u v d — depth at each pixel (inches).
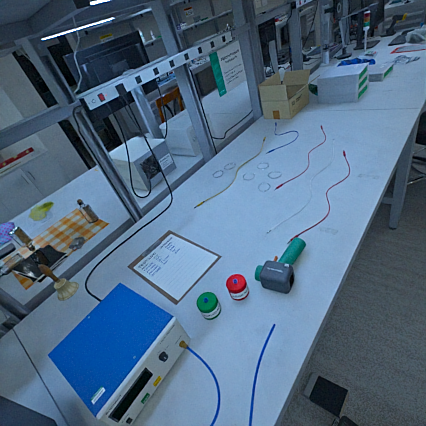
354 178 41.47
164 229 44.88
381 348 50.98
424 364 47.30
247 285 30.27
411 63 72.44
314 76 87.34
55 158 133.60
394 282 60.16
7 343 35.00
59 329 34.39
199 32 185.32
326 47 90.12
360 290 60.90
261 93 66.07
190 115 56.31
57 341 33.00
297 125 62.00
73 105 36.73
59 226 55.95
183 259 37.80
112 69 57.51
